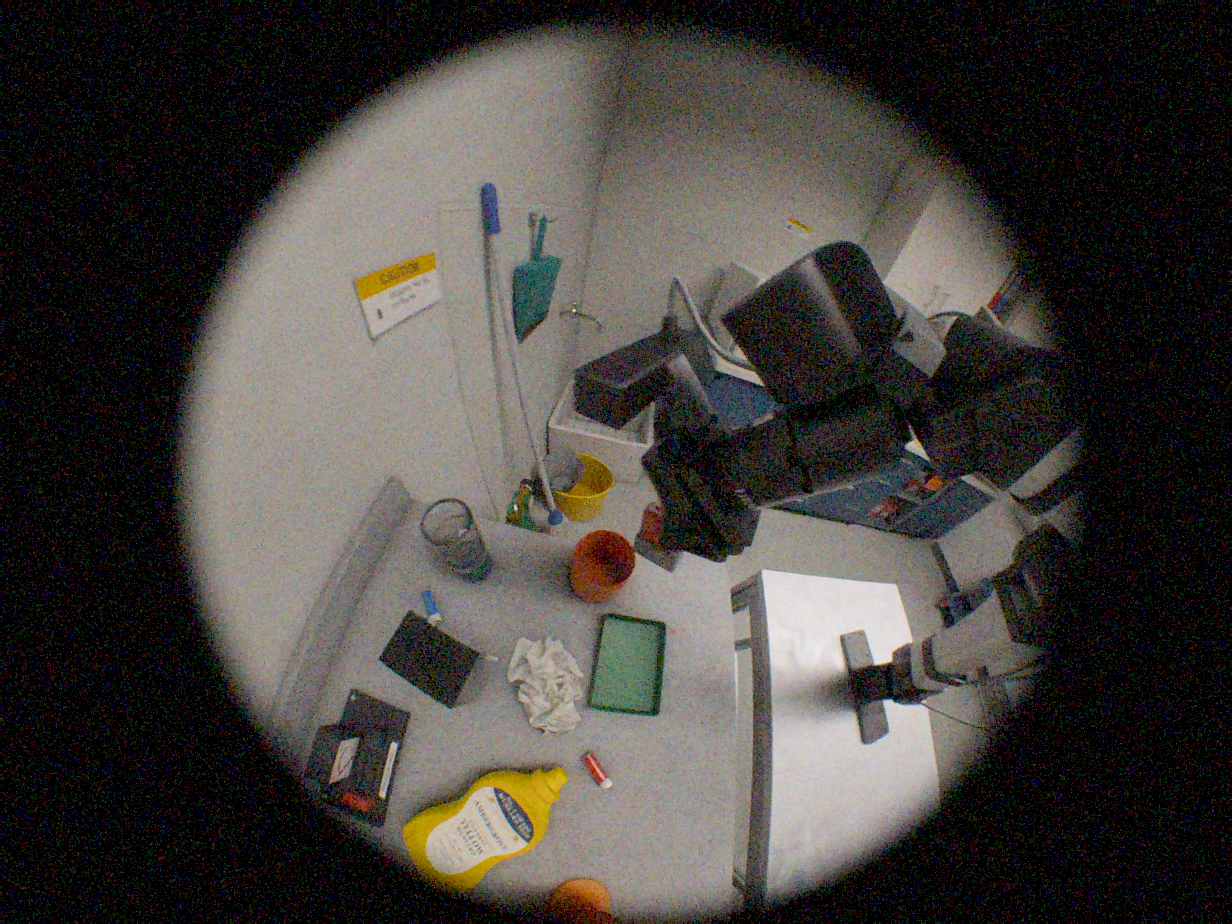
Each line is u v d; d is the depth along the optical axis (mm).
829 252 73
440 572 347
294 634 178
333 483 245
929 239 640
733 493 163
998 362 51
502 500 966
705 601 417
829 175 751
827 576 1563
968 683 156
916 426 107
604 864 157
